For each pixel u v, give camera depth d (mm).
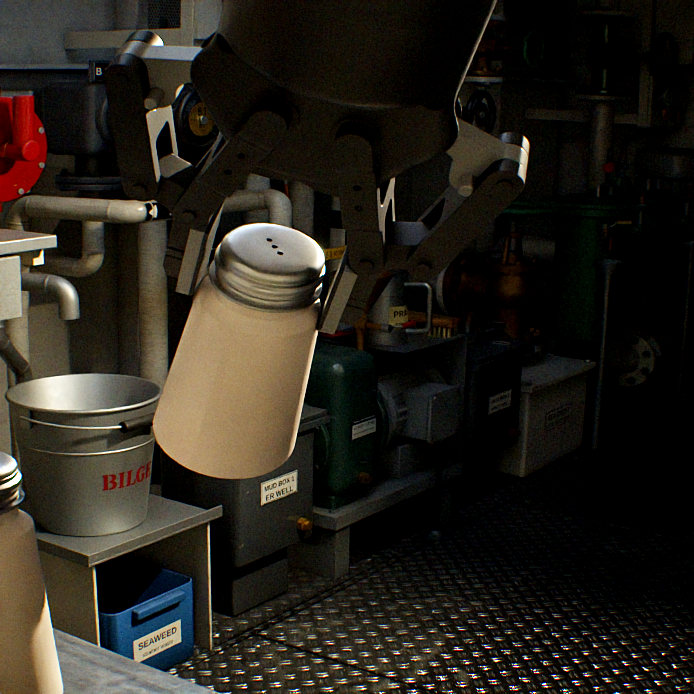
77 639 510
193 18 2420
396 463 2804
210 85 377
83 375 2224
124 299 2903
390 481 2796
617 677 2179
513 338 3399
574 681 2164
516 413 3151
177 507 2231
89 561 1950
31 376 2370
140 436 2063
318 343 2640
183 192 418
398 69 337
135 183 412
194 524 2147
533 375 3350
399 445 2805
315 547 2625
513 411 3135
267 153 386
